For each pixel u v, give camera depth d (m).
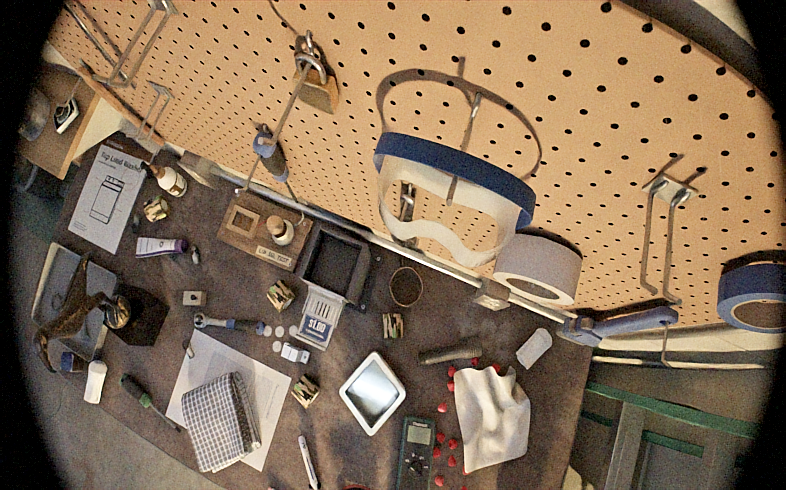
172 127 0.684
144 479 1.602
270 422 0.854
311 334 0.785
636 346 0.852
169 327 0.898
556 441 0.847
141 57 0.301
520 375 0.879
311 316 0.793
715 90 0.178
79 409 1.660
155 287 0.919
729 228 0.275
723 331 0.457
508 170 0.353
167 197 0.970
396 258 0.938
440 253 0.725
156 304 0.853
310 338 0.784
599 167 0.290
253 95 0.426
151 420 0.849
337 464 0.836
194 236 0.948
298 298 0.916
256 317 0.905
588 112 0.243
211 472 0.827
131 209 0.957
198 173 0.827
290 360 0.885
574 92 0.233
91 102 0.678
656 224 0.324
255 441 0.816
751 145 0.193
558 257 0.437
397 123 0.358
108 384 0.865
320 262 0.799
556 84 0.234
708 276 0.361
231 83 0.419
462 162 0.275
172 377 0.872
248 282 0.923
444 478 0.831
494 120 0.295
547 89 0.241
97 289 0.912
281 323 0.903
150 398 0.848
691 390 0.817
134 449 1.631
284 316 0.906
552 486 0.825
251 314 0.907
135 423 0.847
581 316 0.658
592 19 0.182
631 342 0.837
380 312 0.909
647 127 0.229
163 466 1.619
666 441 0.771
